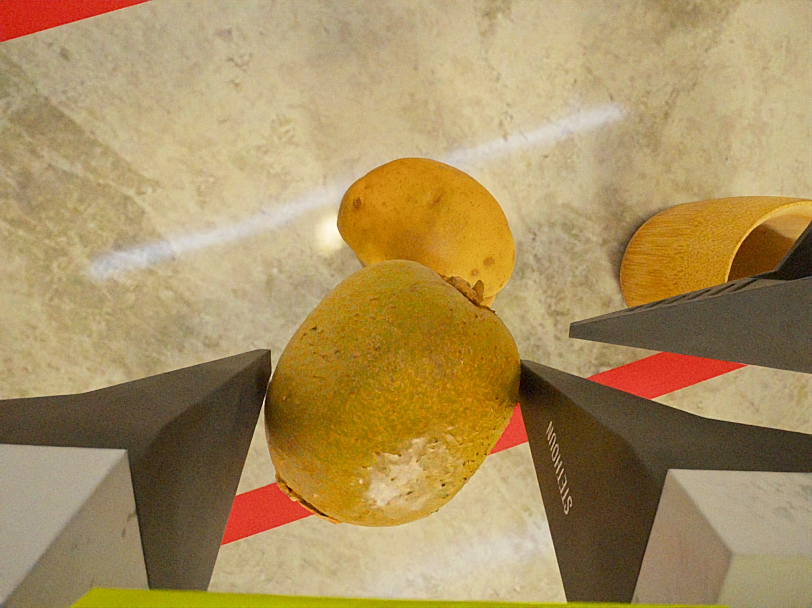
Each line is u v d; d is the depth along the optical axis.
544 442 0.093
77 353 0.277
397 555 0.308
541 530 0.315
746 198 0.232
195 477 0.070
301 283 0.283
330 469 0.091
